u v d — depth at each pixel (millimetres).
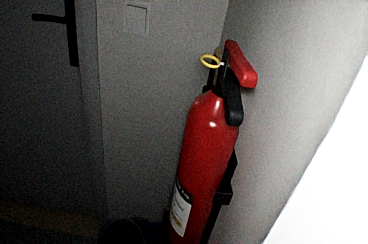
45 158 1096
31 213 1283
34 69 842
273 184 315
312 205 85
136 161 967
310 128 247
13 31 757
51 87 888
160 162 975
